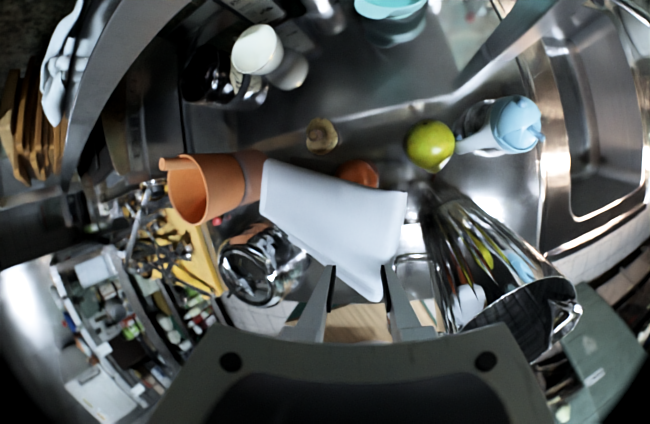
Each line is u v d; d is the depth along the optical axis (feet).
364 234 0.713
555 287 0.318
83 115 0.401
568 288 0.248
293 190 0.950
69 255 2.523
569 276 2.490
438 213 0.935
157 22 0.268
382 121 1.033
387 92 1.002
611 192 0.601
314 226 0.868
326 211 0.830
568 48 0.949
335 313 1.520
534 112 0.462
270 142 1.248
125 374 2.552
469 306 0.350
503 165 0.855
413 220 1.050
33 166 0.470
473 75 0.841
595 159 0.992
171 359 3.038
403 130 1.007
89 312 2.585
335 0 0.985
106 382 1.307
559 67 1.103
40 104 0.431
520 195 0.834
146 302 4.458
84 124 0.452
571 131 1.174
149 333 2.879
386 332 1.405
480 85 0.838
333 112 1.105
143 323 2.860
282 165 1.015
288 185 0.967
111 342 4.045
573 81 1.049
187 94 1.147
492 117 0.615
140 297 4.327
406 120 0.994
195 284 1.675
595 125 0.913
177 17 1.132
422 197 1.021
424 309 1.291
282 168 1.000
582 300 1.835
